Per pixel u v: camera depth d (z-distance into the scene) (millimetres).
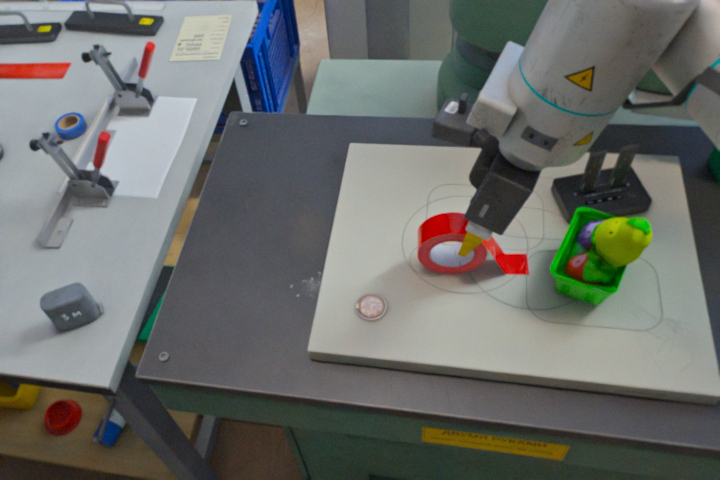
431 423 792
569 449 776
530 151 604
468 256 823
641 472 792
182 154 1150
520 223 876
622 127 986
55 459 1511
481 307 809
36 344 955
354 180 960
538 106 567
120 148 1180
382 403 779
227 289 906
